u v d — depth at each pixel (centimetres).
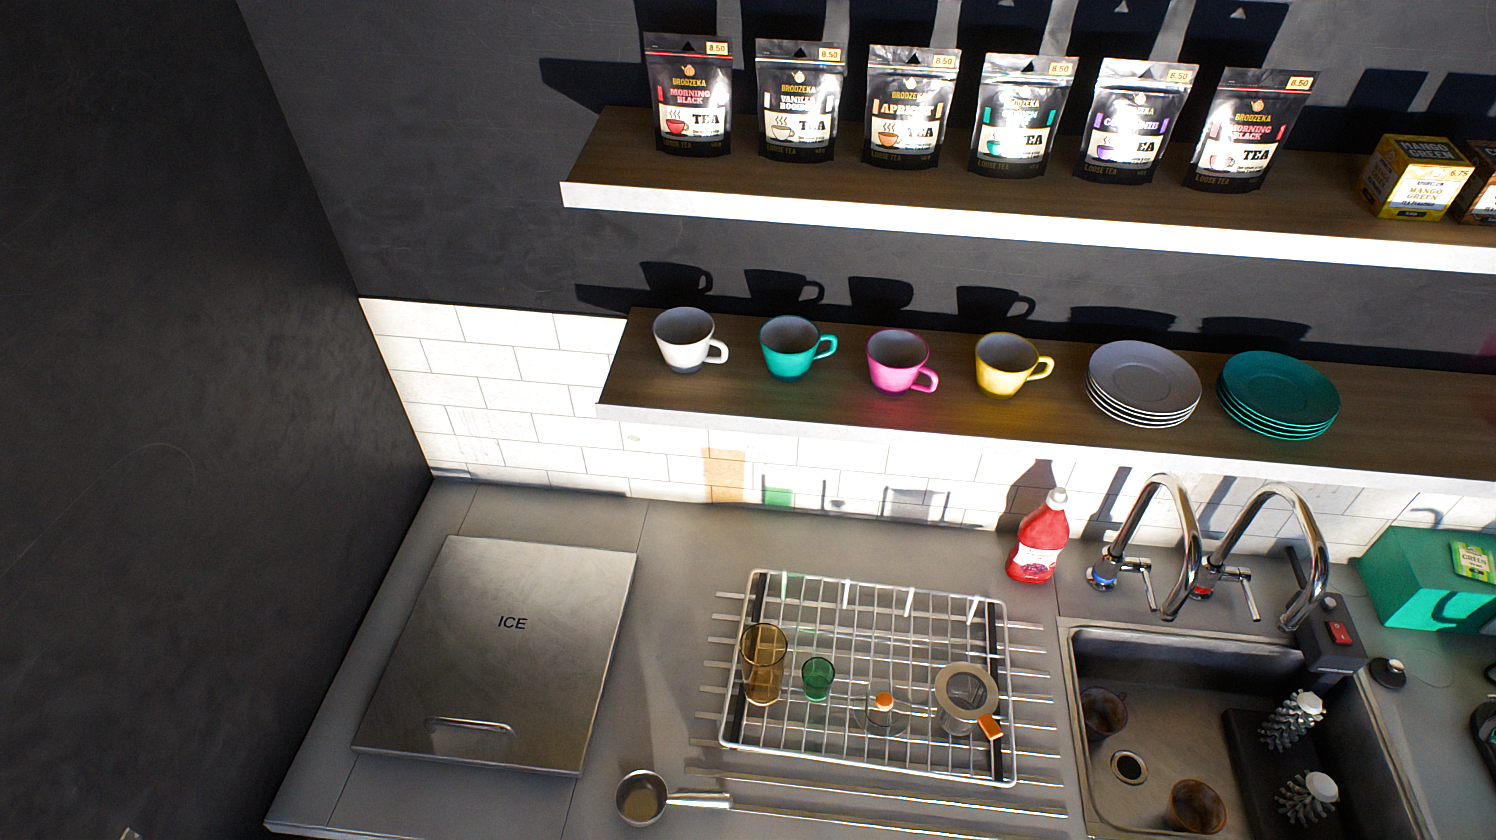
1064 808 118.6
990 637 135.2
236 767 109.8
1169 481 118.2
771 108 89.2
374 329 132.5
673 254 117.0
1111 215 86.7
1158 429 108.3
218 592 103.6
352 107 106.2
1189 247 85.7
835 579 141.6
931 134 89.4
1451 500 134.1
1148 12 88.4
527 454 150.6
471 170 110.9
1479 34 86.5
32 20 74.1
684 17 93.9
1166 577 145.6
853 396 111.7
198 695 101.7
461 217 116.4
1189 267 109.7
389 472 142.2
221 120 97.3
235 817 110.5
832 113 89.4
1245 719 141.0
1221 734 142.6
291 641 119.2
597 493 156.6
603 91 101.1
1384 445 106.9
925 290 116.8
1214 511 142.0
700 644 135.5
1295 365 111.5
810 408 110.0
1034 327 119.4
